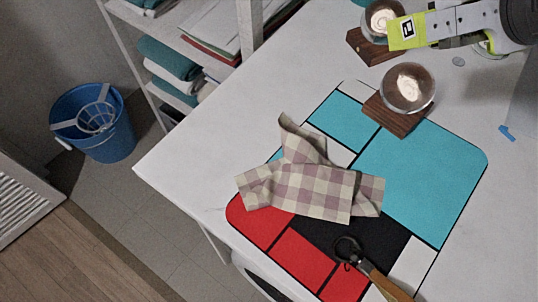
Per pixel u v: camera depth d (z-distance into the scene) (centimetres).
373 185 48.8
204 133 53.7
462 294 41.9
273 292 98.1
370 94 57.5
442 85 58.9
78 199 144.7
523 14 20.9
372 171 50.1
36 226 138.8
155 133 161.8
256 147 52.5
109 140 137.7
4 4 107.3
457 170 50.2
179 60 102.4
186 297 125.4
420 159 51.1
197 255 133.1
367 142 52.6
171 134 53.6
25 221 133.1
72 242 135.5
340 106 56.2
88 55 141.7
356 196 47.3
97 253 133.4
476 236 45.6
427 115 55.7
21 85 125.2
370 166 50.5
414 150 51.9
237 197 48.0
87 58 142.0
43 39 123.0
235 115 55.5
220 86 58.6
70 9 125.3
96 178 149.7
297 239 45.0
